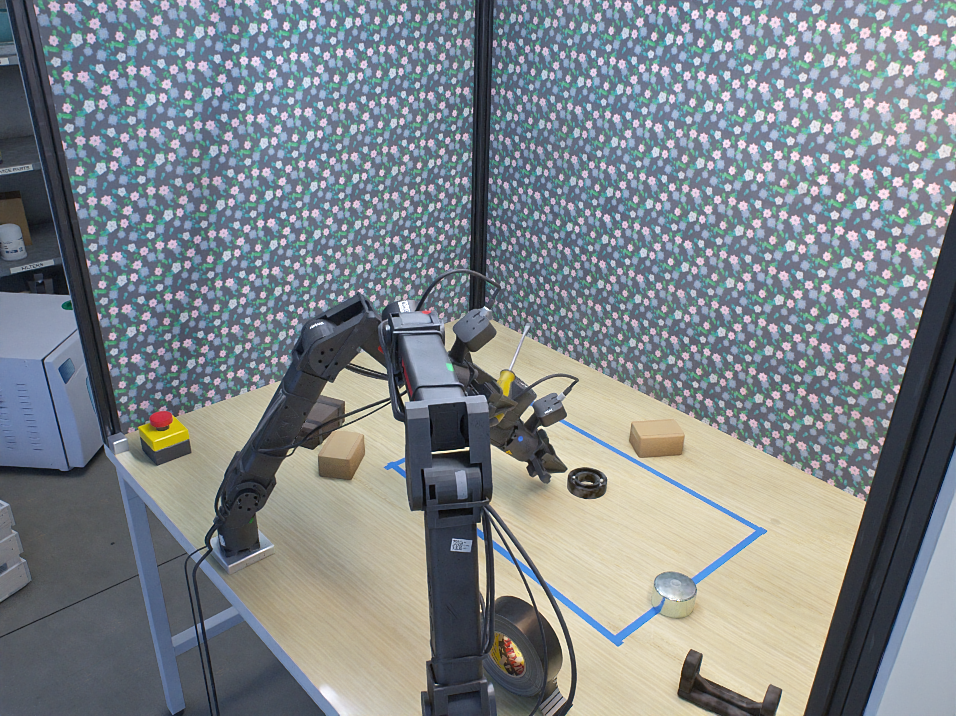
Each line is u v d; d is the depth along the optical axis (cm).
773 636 120.8
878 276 136.2
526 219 194.4
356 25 165.1
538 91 179.9
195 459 156.7
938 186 125.3
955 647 55.4
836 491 152.5
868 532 42.4
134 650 211.8
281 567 131.3
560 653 107.1
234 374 175.5
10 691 199.8
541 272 195.9
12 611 222.6
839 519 145.2
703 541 139.2
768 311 153.4
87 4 132.2
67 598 227.2
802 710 109.5
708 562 134.6
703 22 146.2
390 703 109.0
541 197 188.6
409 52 175.6
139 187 148.1
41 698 198.2
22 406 263.9
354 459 152.5
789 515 145.9
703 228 158.7
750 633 121.3
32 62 127.5
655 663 115.9
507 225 199.9
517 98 185.2
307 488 149.6
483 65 186.4
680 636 120.4
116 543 247.5
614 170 170.7
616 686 112.3
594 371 191.3
